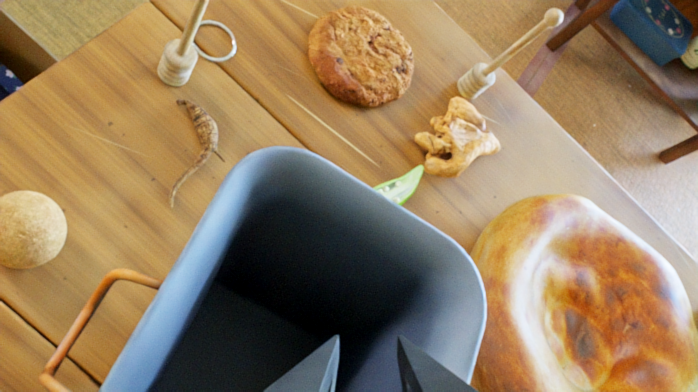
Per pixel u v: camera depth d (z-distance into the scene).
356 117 0.484
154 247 0.386
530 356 0.420
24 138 0.375
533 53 1.697
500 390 0.412
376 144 0.484
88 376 0.348
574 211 0.493
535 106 0.575
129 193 0.391
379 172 0.476
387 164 0.482
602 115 1.732
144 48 0.429
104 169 0.389
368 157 0.476
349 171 0.465
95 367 0.350
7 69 0.900
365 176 0.469
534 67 1.678
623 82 1.823
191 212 0.403
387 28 0.512
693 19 1.814
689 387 0.470
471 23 1.633
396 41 0.510
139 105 0.413
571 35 1.664
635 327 0.490
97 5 1.204
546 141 0.565
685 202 1.755
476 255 0.458
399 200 0.460
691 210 1.754
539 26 0.466
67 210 0.372
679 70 1.694
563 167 0.563
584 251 0.499
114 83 0.411
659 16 1.618
